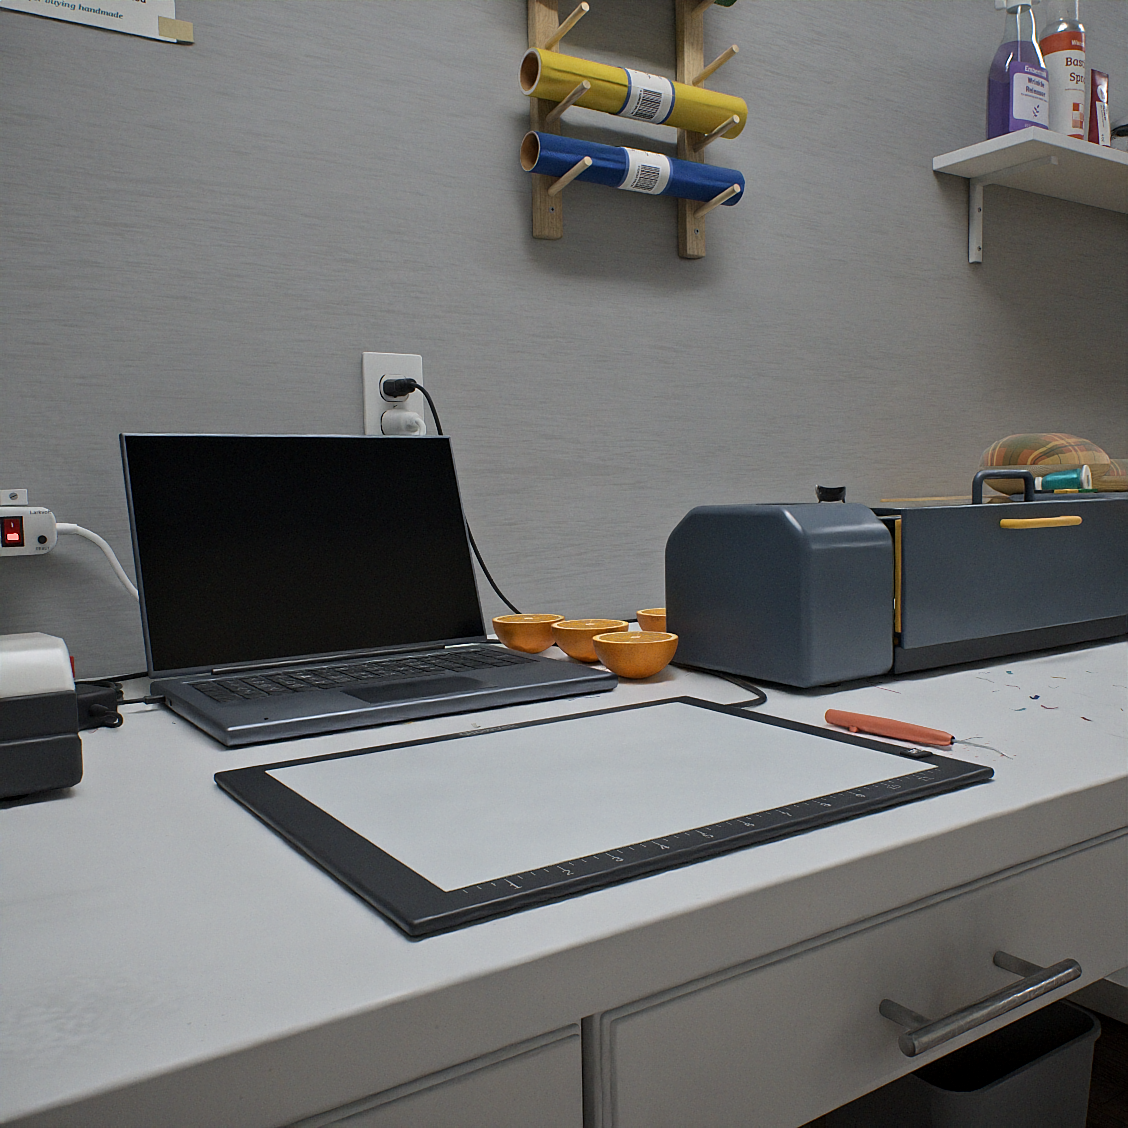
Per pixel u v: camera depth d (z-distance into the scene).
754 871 0.466
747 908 0.448
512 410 1.247
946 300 1.671
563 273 1.276
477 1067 0.420
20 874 0.482
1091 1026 1.218
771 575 0.857
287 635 0.953
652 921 0.420
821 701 0.821
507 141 1.224
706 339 1.405
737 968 0.497
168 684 0.867
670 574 0.964
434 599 1.040
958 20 1.651
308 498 0.998
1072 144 1.546
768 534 0.857
